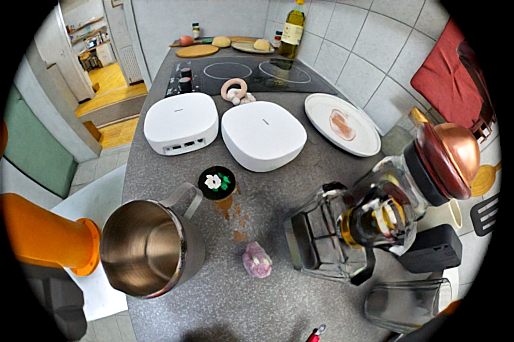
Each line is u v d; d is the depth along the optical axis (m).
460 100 0.083
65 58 0.910
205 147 0.219
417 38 0.131
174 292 0.111
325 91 0.382
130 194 0.162
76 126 0.803
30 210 0.061
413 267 0.117
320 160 0.231
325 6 0.317
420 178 0.088
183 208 0.165
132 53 1.497
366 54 0.282
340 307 0.112
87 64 2.528
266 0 0.588
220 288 0.122
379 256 0.147
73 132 0.776
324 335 0.092
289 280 0.132
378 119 0.319
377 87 0.292
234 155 0.199
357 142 0.266
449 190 0.059
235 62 0.425
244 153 0.175
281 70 0.426
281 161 0.188
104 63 2.635
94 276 0.144
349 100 0.395
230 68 0.389
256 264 0.103
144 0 0.391
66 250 0.106
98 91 1.892
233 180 0.181
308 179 0.208
